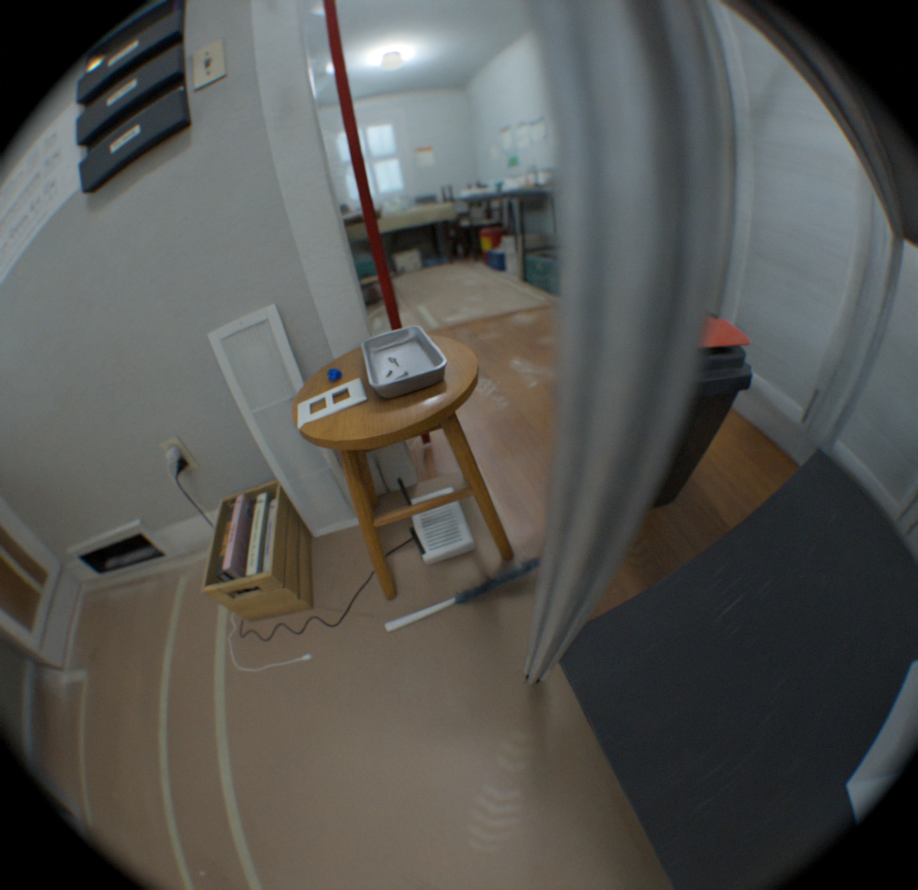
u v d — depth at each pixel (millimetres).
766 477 758
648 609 397
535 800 340
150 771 265
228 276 480
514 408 1187
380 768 411
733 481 781
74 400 428
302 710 501
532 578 699
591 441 100
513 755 418
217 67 173
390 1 610
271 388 635
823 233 380
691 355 76
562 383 107
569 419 110
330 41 273
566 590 166
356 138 477
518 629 614
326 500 815
